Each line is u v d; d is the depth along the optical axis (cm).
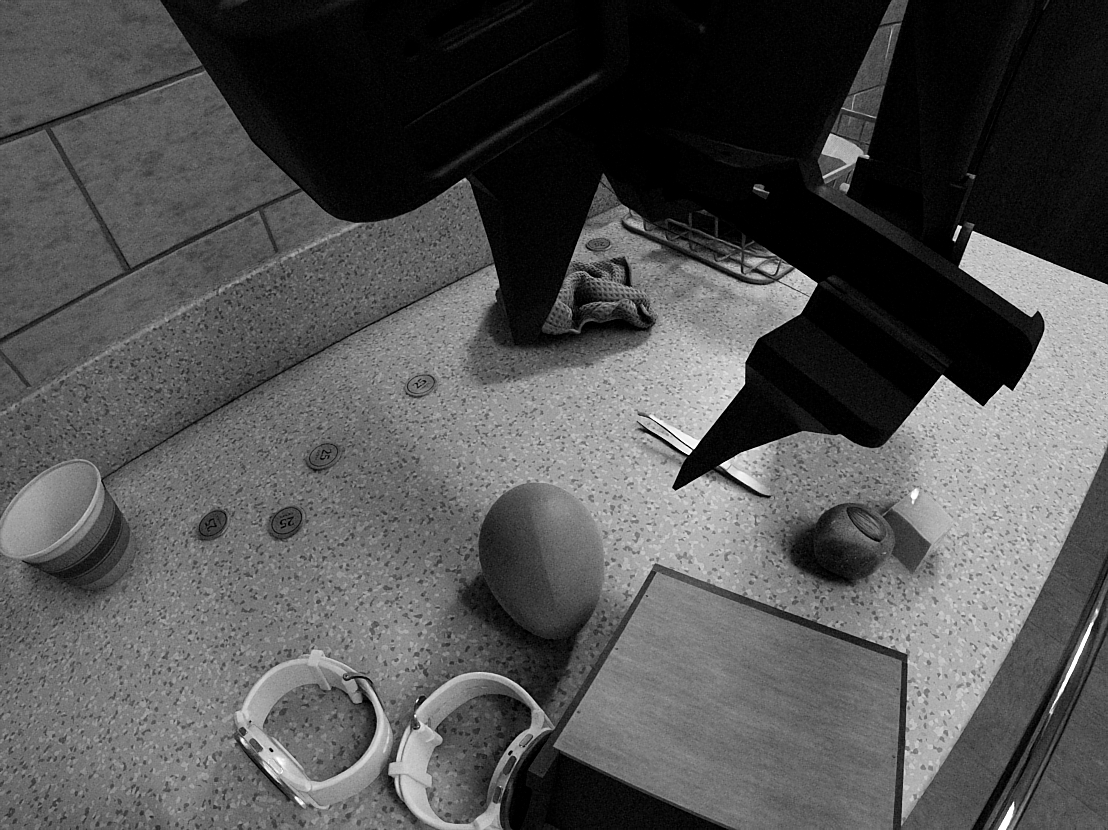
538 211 17.2
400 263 45.9
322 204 6.3
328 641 28.2
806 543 29.5
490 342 44.0
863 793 15.1
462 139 6.1
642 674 19.2
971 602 25.7
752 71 8.7
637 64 9.4
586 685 18.7
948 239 9.9
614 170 11.7
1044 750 23.5
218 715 25.5
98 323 33.5
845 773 15.7
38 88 24.7
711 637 20.8
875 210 28.0
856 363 10.1
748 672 19.4
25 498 29.7
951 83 22.6
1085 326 39.6
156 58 27.5
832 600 27.0
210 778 23.3
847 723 17.4
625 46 6.4
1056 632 103.2
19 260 28.2
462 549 31.5
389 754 23.3
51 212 28.1
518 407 38.8
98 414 35.4
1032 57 105.7
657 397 38.2
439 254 47.9
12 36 23.0
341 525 33.3
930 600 26.1
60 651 28.2
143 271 33.9
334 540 32.6
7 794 22.7
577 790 17.2
